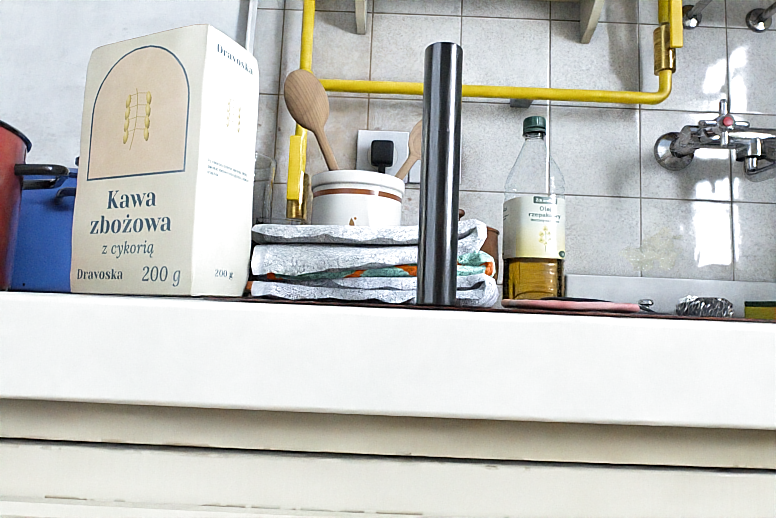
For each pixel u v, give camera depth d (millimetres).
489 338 191
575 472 206
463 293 287
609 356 190
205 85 270
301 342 190
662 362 190
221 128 280
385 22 848
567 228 814
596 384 189
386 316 191
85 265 287
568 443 207
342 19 848
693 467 212
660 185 821
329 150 618
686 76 839
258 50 843
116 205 283
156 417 208
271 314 191
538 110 833
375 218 616
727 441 207
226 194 283
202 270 266
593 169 823
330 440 207
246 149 301
